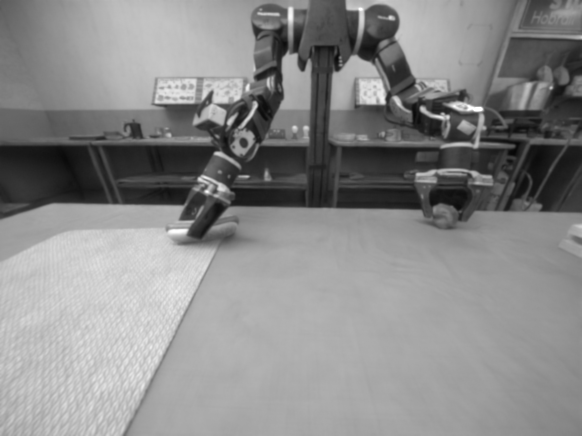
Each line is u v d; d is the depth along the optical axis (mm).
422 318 224
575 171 1718
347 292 259
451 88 2093
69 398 151
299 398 157
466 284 273
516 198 2215
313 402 154
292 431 139
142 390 157
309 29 521
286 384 165
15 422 137
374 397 157
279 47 531
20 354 180
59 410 144
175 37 1962
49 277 274
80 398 151
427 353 189
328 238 386
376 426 142
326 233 404
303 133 2309
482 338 202
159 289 257
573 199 1797
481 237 392
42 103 2224
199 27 1926
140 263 305
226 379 168
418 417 146
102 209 511
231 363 180
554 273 294
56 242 358
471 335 205
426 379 169
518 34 1774
